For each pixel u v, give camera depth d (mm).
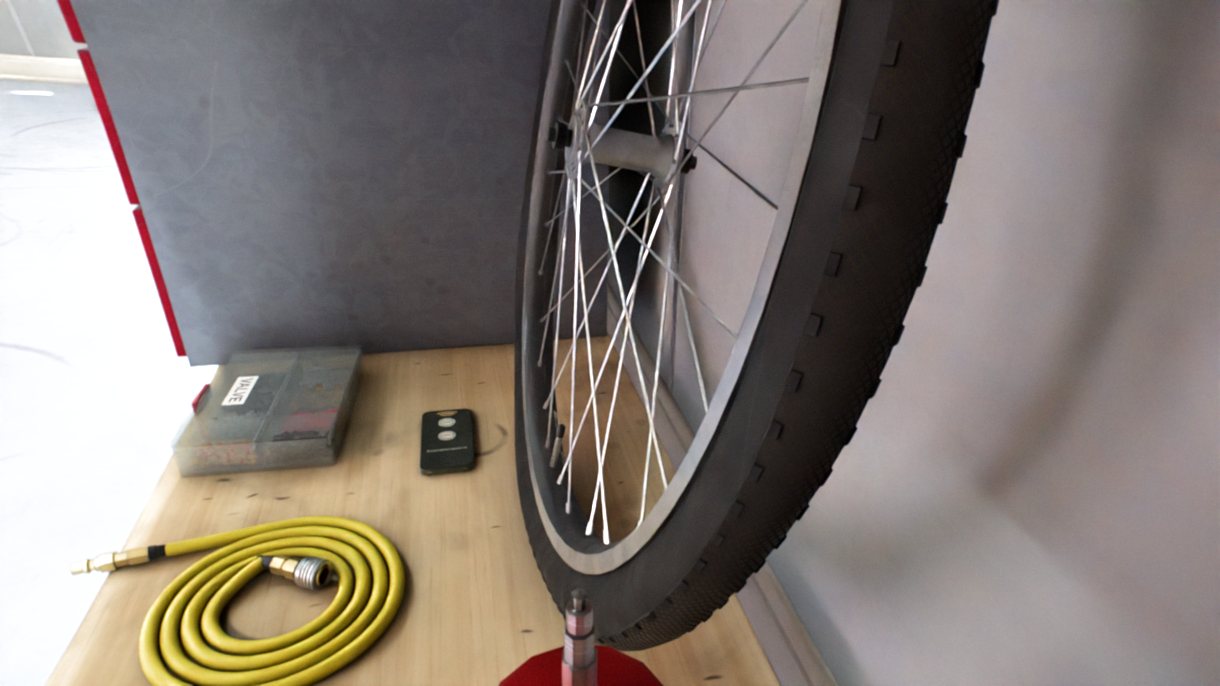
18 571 864
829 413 254
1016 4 367
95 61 765
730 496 286
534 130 812
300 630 559
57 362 1290
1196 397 296
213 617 571
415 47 817
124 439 1092
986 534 420
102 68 769
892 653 529
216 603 582
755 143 676
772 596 709
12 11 3644
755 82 666
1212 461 293
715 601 332
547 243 725
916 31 217
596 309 1011
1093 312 337
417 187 885
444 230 916
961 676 455
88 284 1589
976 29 221
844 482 570
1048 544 376
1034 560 386
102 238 1840
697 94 365
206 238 864
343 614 571
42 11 3660
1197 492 299
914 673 504
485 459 769
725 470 285
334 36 796
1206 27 284
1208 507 296
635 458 776
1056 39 345
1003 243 386
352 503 705
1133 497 327
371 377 918
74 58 3759
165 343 1360
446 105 850
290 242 885
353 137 845
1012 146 375
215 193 843
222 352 930
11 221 1926
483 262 945
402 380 913
